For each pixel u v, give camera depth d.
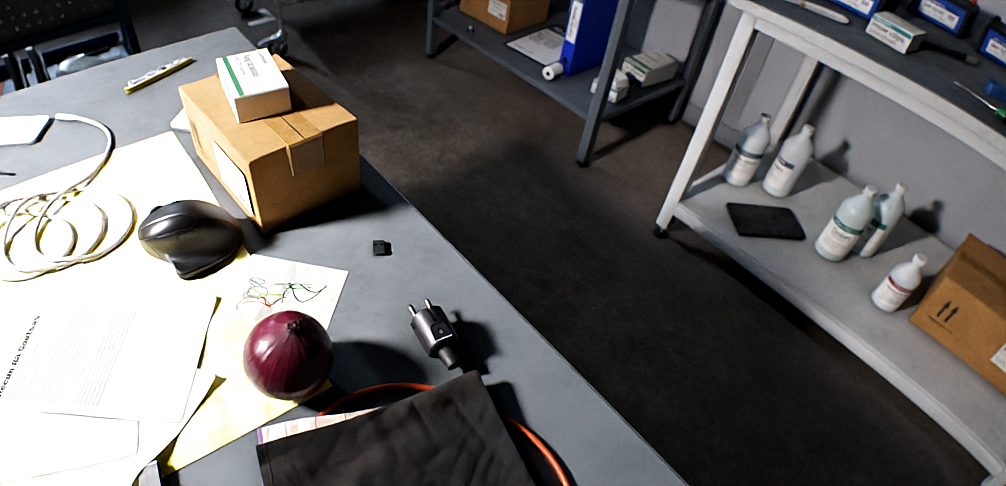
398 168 2.024
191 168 0.780
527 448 0.505
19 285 0.630
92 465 0.486
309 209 0.719
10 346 0.569
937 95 0.975
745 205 1.638
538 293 1.626
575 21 1.957
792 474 1.239
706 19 1.924
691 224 1.657
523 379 0.555
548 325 1.548
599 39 2.060
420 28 2.800
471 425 0.511
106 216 0.712
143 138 0.831
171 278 0.641
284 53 2.576
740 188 1.716
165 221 0.621
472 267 0.660
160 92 0.921
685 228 1.818
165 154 0.803
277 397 0.500
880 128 1.633
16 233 0.688
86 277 0.640
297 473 0.475
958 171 1.470
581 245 1.761
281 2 2.429
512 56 2.198
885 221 1.417
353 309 0.613
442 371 0.561
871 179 1.713
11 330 0.584
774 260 1.504
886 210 1.404
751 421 1.339
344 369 0.561
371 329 0.595
